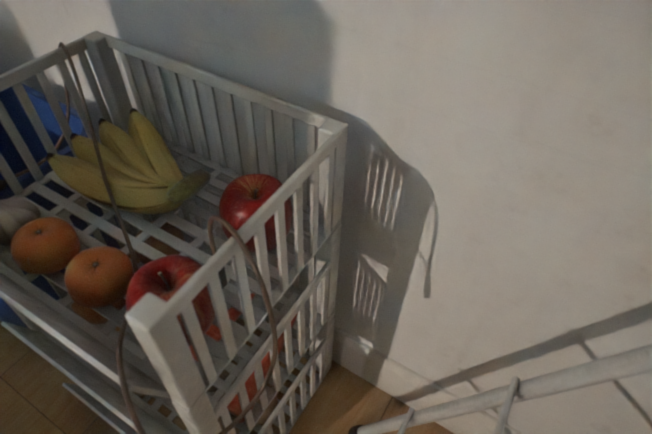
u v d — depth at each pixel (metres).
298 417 0.725
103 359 0.348
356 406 0.742
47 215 0.507
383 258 0.553
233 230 0.322
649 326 0.405
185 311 0.301
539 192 0.380
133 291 0.368
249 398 0.532
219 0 0.438
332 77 0.422
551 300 0.448
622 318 0.415
